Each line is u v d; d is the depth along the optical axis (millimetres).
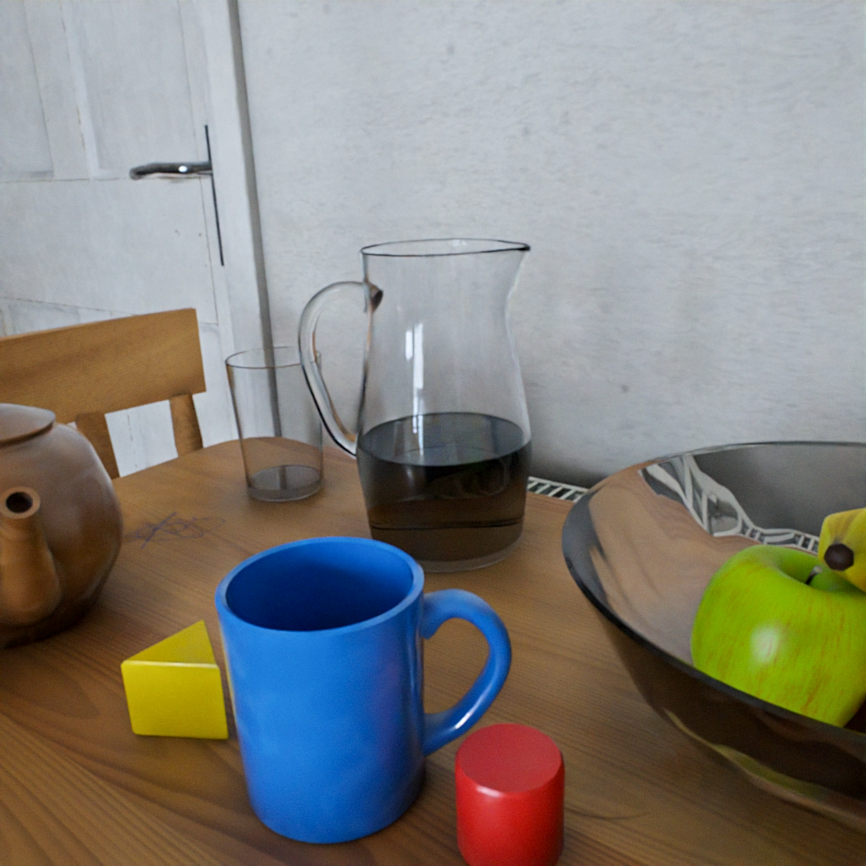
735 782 353
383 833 333
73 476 468
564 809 342
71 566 462
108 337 767
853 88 566
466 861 314
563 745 379
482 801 298
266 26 855
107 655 463
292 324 953
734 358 664
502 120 727
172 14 1033
